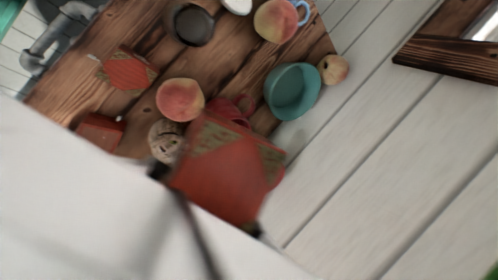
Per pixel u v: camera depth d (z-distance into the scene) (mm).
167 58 313
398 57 395
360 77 447
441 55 344
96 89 285
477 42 320
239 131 93
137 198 50
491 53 299
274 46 401
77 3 291
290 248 338
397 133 334
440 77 341
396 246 259
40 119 54
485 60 299
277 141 496
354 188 328
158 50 301
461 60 320
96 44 262
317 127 444
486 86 294
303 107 470
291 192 395
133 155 359
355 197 320
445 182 264
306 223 345
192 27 222
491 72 286
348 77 468
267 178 101
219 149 90
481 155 257
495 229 218
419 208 266
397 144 325
